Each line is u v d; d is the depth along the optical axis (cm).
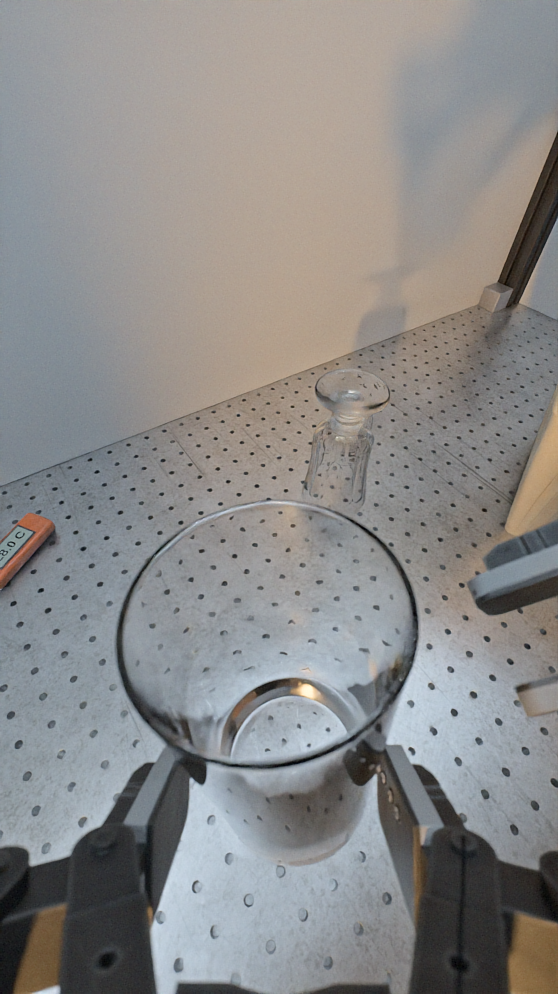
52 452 52.0
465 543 47.2
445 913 6.6
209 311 51.9
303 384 65.7
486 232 71.8
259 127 42.2
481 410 62.6
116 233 41.0
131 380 51.8
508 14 49.5
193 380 57.0
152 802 10.1
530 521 45.2
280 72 40.3
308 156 46.8
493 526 48.9
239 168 43.5
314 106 43.9
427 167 56.6
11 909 7.7
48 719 35.0
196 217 44.2
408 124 51.1
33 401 46.7
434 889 7.7
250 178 44.8
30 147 33.9
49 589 42.5
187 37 35.0
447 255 69.9
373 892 28.7
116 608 41.3
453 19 46.3
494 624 41.2
